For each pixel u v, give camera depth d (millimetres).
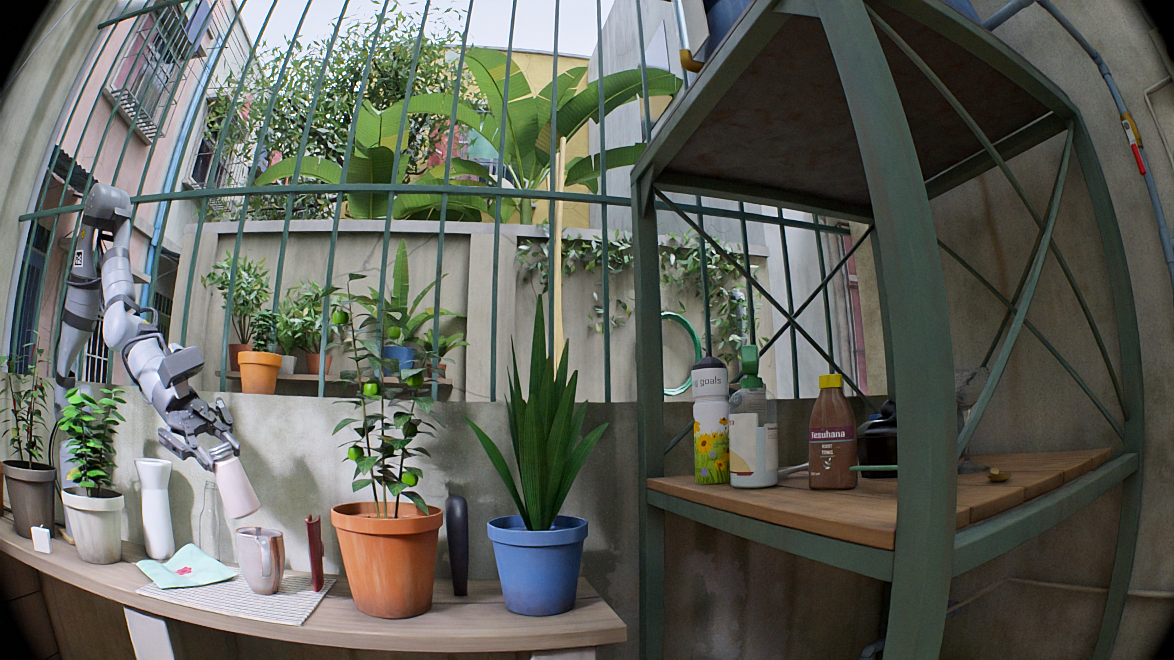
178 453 570
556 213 2698
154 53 3829
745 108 844
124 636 681
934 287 369
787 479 822
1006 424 885
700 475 841
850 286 3147
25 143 749
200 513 814
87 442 583
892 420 708
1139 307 547
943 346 361
